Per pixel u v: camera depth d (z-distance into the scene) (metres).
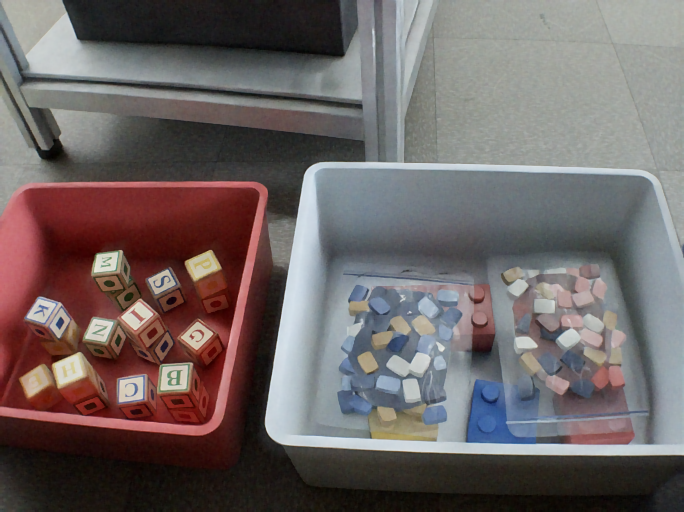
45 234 0.766
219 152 0.905
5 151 0.951
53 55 0.836
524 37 1.033
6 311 0.688
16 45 0.795
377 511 0.586
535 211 0.689
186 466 0.626
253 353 0.673
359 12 0.607
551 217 0.694
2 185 0.903
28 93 0.821
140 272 0.775
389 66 0.649
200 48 0.809
